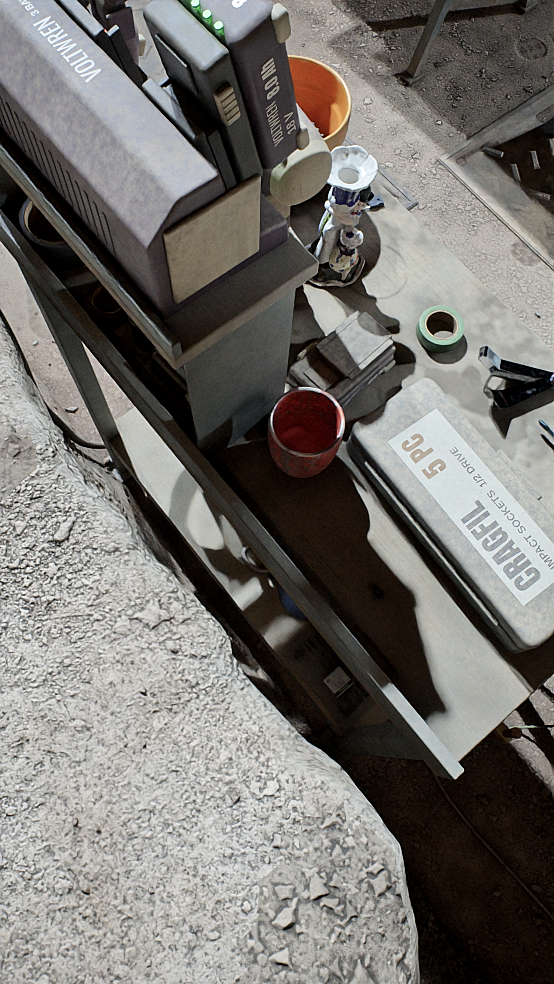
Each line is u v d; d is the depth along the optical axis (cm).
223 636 70.2
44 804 61.0
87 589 66.0
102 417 146.9
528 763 156.6
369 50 222.5
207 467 79.7
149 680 64.4
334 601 80.3
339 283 93.0
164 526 172.0
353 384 85.1
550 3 231.0
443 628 79.6
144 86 51.2
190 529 150.9
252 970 55.7
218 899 58.2
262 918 57.3
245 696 68.0
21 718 62.8
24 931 57.9
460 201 204.8
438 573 81.6
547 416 88.3
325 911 57.4
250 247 58.5
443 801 153.8
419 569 81.7
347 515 83.5
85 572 66.3
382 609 80.1
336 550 82.1
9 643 64.3
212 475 79.4
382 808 153.2
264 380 77.2
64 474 69.9
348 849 59.6
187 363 62.5
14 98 55.1
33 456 68.7
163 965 56.5
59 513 67.7
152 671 64.6
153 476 154.5
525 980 143.7
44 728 62.7
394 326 91.8
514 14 229.0
